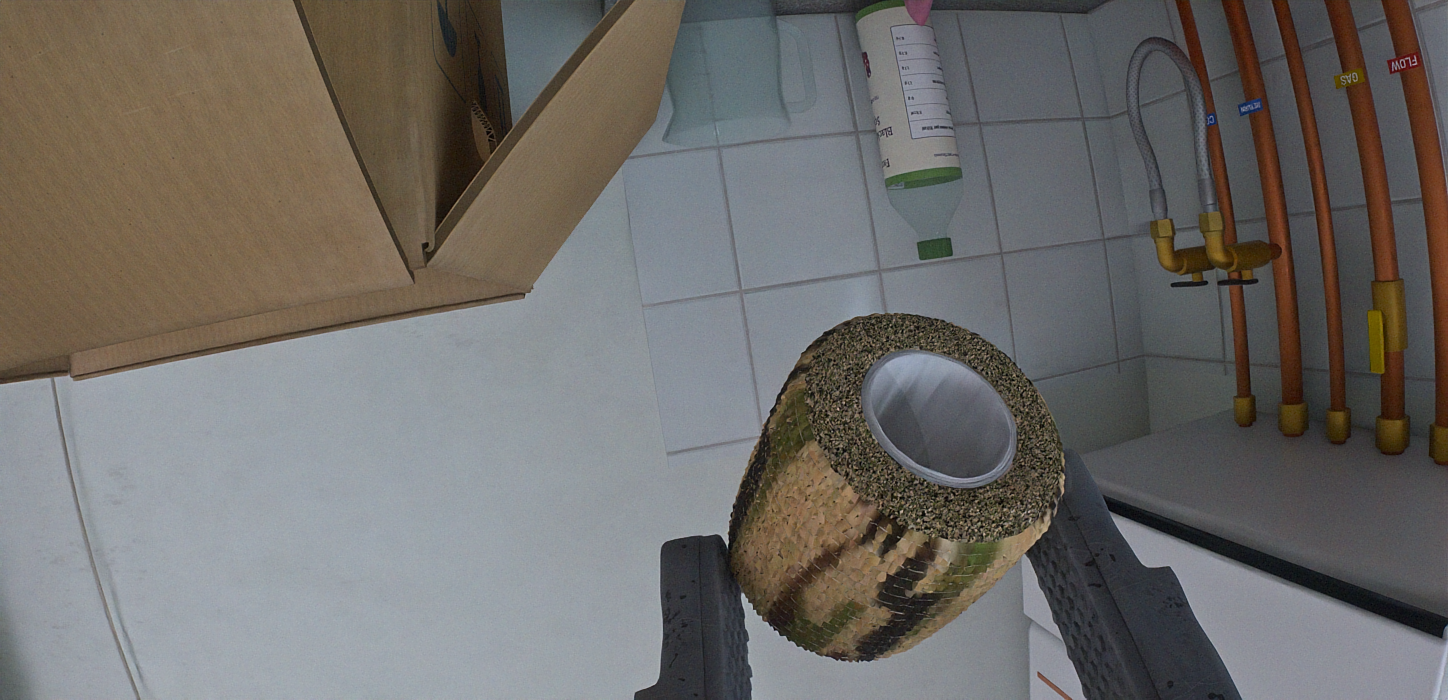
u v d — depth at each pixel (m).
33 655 0.607
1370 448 0.461
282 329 0.515
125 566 0.639
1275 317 0.614
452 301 0.540
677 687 0.107
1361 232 0.492
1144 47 0.550
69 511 0.623
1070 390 0.826
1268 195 0.537
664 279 0.736
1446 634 0.221
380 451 0.696
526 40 0.710
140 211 0.171
